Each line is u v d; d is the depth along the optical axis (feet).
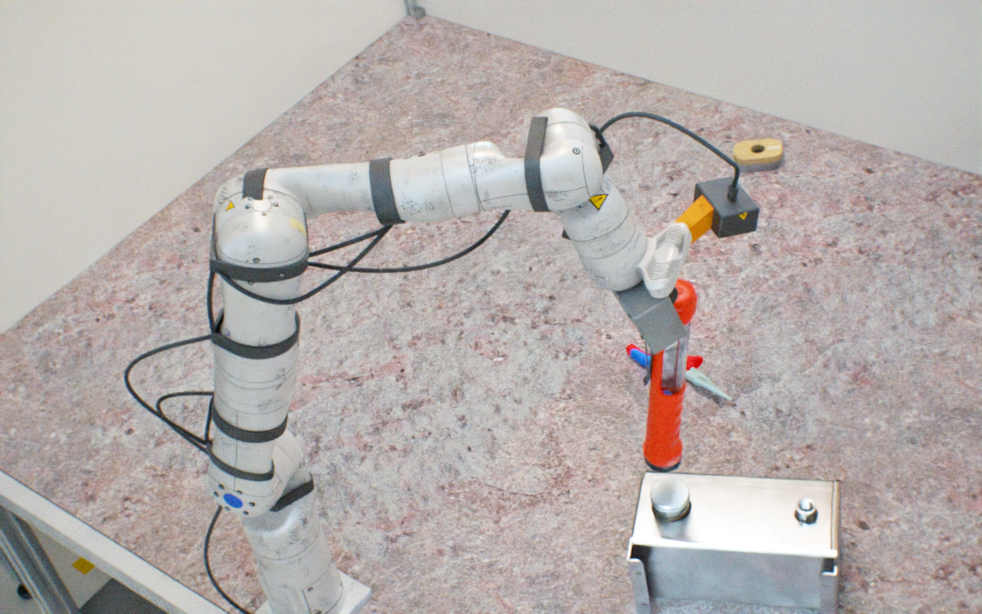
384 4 9.965
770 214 8.073
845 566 6.335
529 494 6.896
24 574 8.904
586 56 9.399
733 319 7.527
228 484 5.763
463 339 7.732
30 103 7.998
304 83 9.603
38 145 8.127
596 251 5.061
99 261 8.703
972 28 7.484
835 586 5.913
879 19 7.802
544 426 7.193
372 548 6.809
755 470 6.790
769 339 7.384
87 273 8.638
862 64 8.058
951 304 7.365
